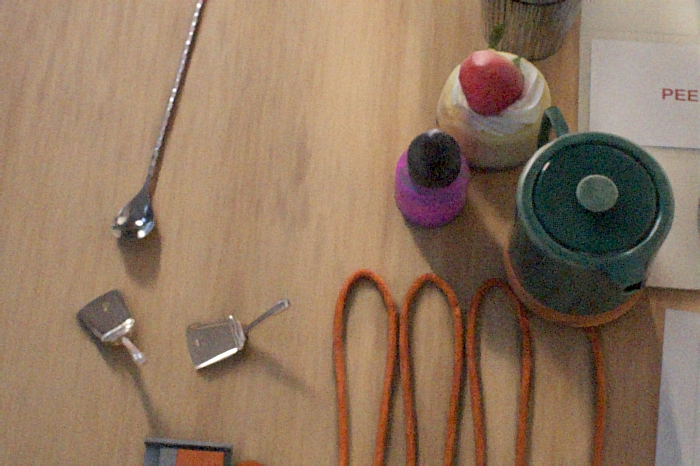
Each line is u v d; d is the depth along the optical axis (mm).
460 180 987
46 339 985
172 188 1030
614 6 1087
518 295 983
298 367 975
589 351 979
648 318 988
